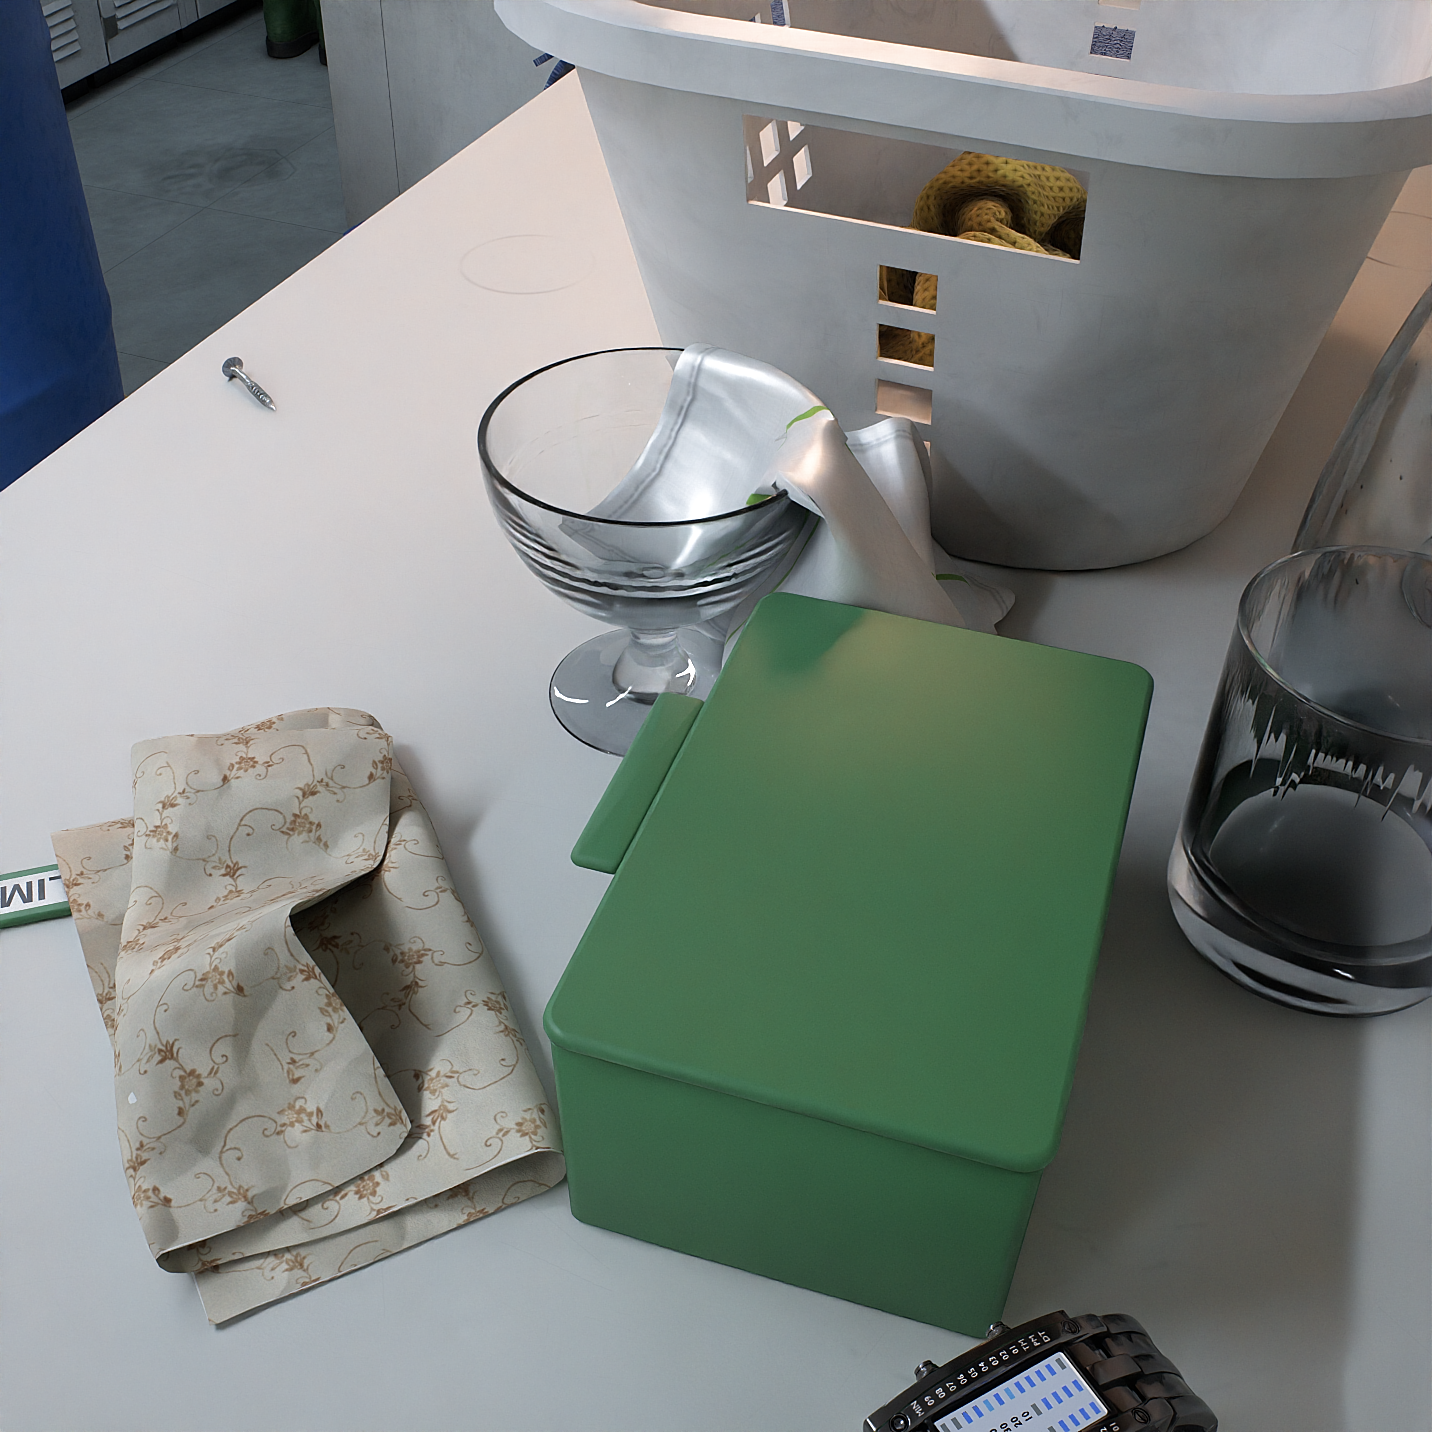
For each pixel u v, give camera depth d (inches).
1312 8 30.43
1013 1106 13.98
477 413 28.30
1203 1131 17.44
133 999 17.30
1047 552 24.60
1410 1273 16.17
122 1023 17.26
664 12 20.15
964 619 22.87
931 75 18.77
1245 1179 16.99
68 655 23.19
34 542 25.26
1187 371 21.74
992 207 30.30
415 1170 16.49
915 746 17.43
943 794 16.88
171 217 117.02
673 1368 15.35
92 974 18.73
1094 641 23.78
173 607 24.06
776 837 16.38
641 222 23.58
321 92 135.68
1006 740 17.52
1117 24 32.08
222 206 118.49
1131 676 18.36
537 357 29.81
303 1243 16.22
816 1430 14.92
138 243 113.78
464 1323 15.66
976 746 17.44
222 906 18.93
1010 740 17.52
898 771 17.13
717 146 21.35
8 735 21.90
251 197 119.70
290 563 24.93
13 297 69.37
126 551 25.11
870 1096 14.05
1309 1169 17.09
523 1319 15.71
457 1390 15.15
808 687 18.14
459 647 23.45
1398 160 18.46
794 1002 14.81
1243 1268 16.21
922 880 15.97
